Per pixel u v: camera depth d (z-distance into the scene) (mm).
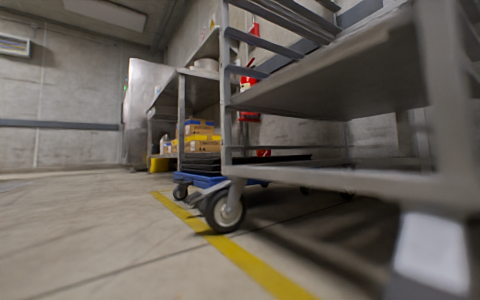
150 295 311
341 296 294
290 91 490
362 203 813
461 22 436
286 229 563
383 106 684
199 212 766
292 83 435
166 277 355
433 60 209
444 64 202
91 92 4207
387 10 832
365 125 986
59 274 382
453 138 194
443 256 165
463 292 132
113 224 654
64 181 2072
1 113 3486
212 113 2493
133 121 3029
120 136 4414
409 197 221
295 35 1395
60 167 3810
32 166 3617
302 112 745
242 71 654
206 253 438
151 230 588
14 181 2282
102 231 594
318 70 369
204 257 421
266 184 1319
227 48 643
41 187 1664
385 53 312
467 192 186
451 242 175
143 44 4853
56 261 431
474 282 319
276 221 634
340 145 985
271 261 396
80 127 4023
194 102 2363
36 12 3769
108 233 576
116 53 4546
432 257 167
